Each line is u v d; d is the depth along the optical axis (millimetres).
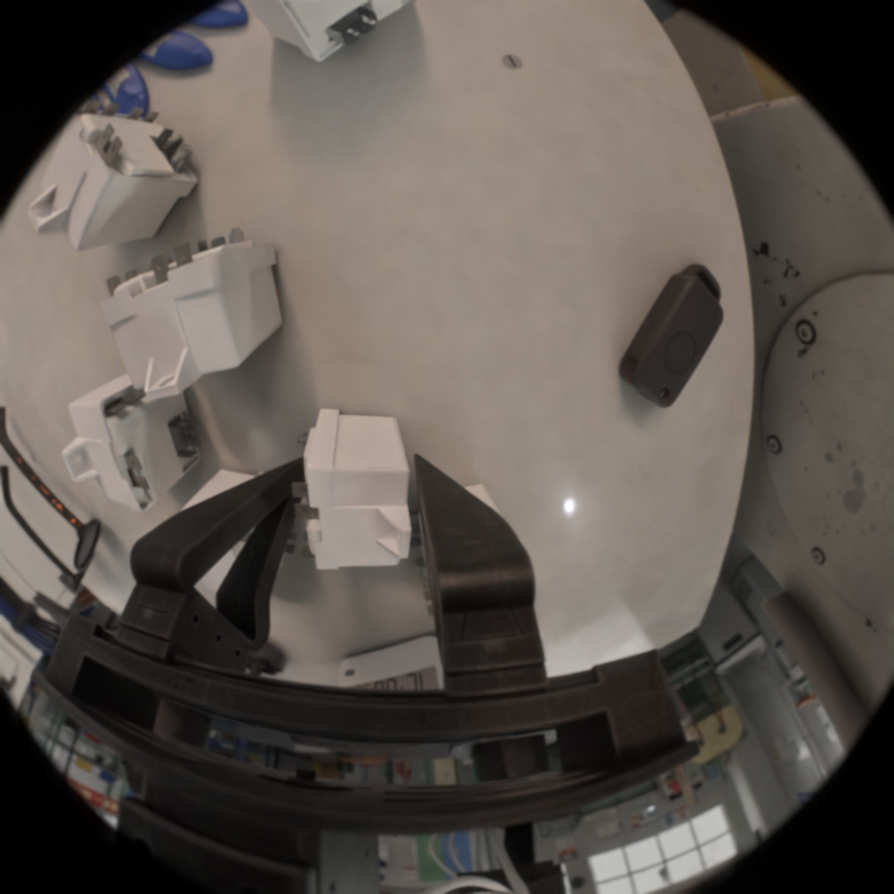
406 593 214
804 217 83
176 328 74
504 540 69
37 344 92
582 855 2194
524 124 87
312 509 115
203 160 78
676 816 2080
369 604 218
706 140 83
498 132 89
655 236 113
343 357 132
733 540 1529
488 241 113
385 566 198
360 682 232
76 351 103
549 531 196
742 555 1667
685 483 192
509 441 161
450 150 93
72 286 85
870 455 92
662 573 247
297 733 56
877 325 65
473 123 87
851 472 111
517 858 183
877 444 85
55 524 158
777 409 176
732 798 1794
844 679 104
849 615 114
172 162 65
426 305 125
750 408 167
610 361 144
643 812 2414
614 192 103
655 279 124
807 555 168
